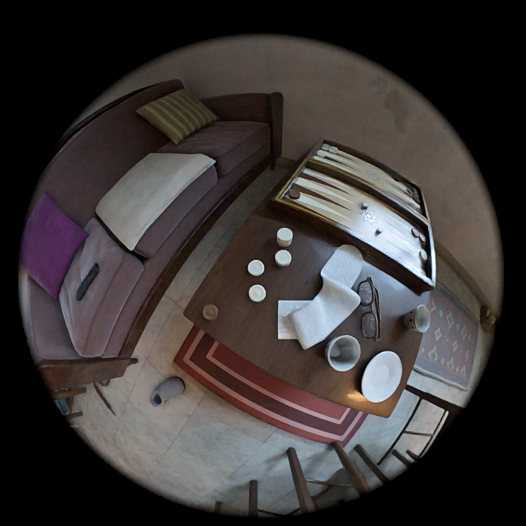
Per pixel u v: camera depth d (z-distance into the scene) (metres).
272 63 0.332
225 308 0.296
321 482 0.243
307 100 0.501
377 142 0.517
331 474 0.358
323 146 0.458
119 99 0.268
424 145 0.335
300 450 0.457
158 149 0.663
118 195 0.470
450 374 0.438
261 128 0.601
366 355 0.246
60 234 0.300
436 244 0.711
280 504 0.270
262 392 0.585
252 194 0.964
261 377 0.610
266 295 0.300
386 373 0.222
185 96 0.467
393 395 0.204
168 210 0.455
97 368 0.345
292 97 0.516
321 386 0.235
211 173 0.530
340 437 0.458
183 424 0.526
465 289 0.623
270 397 0.575
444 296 0.636
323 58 0.226
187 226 0.609
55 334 0.234
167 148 0.590
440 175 0.382
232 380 0.610
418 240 0.314
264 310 0.291
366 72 0.202
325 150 0.453
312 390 0.234
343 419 0.498
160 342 0.682
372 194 0.366
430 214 0.610
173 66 0.327
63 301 0.327
